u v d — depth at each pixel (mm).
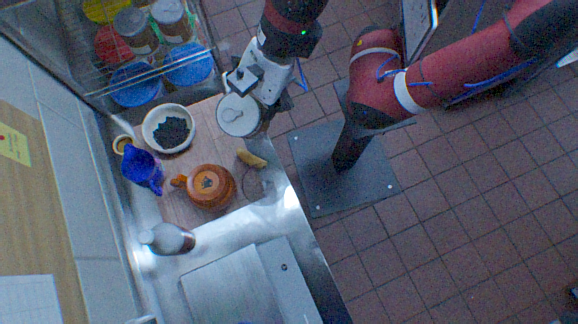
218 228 985
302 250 965
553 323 1680
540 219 1839
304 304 870
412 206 1866
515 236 1812
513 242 1803
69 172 801
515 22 524
